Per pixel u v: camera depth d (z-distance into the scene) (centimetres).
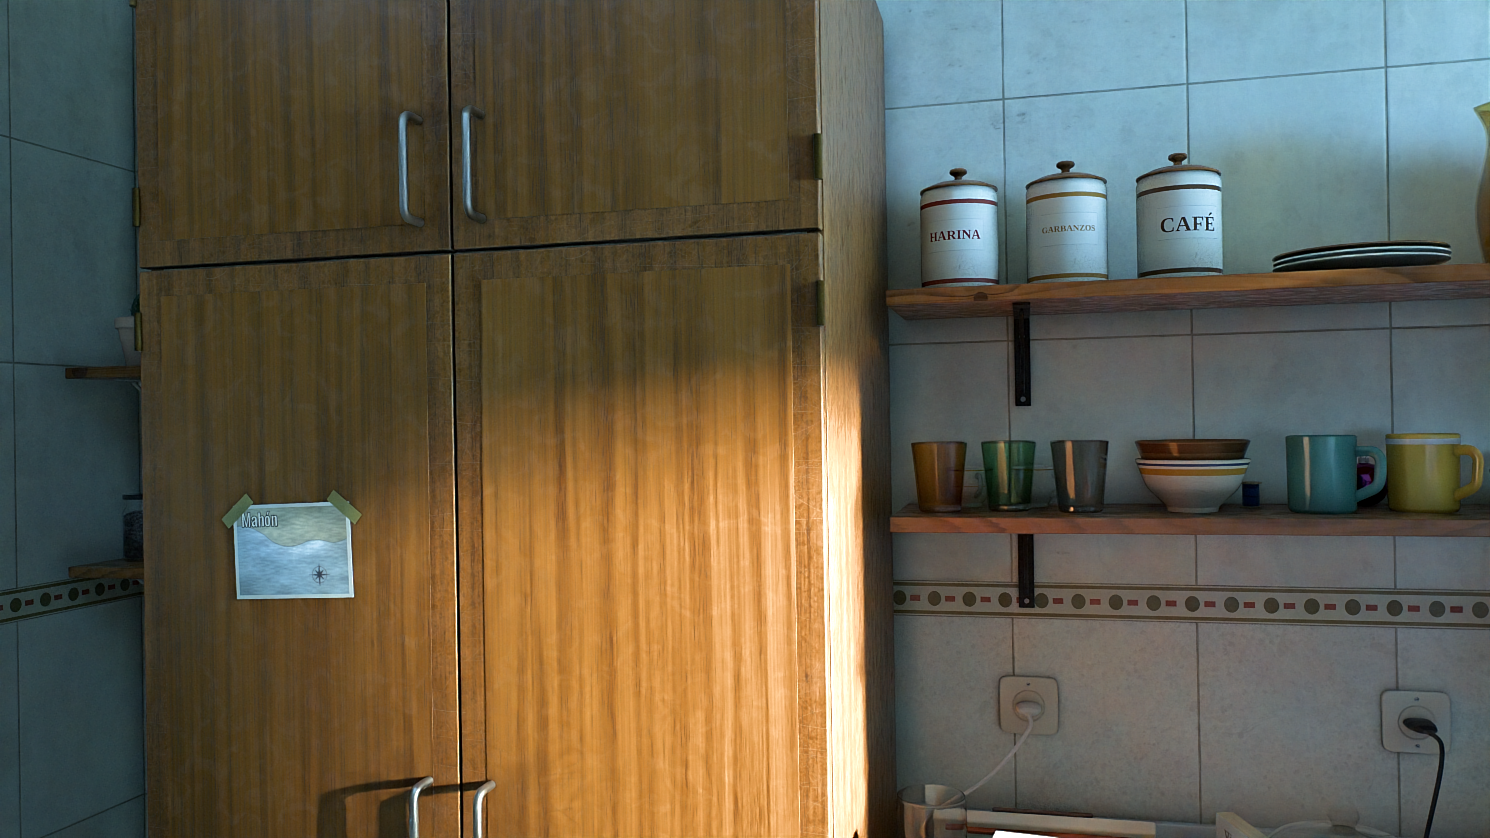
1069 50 159.2
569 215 115.9
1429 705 147.5
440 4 119.4
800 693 110.1
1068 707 159.3
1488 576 146.6
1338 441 135.1
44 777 177.0
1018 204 160.9
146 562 128.5
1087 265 142.7
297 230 123.6
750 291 111.2
